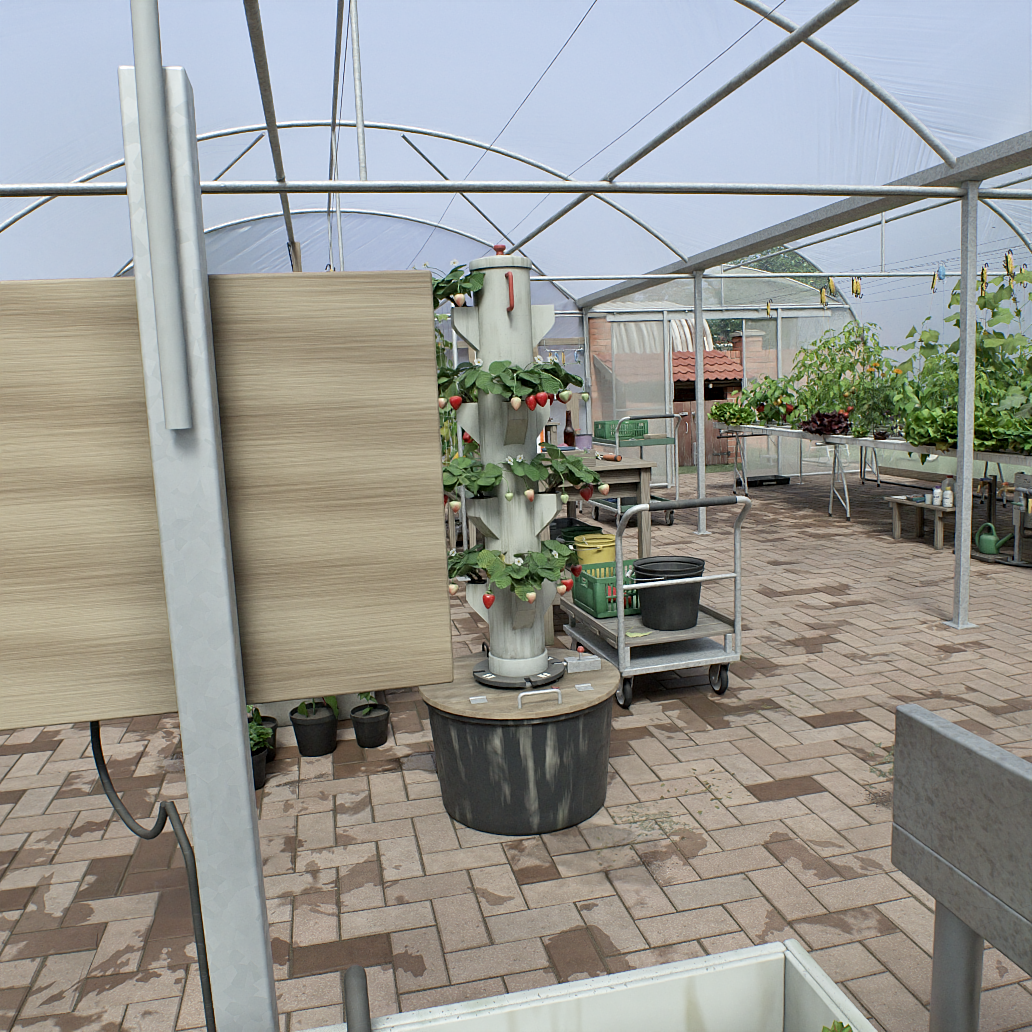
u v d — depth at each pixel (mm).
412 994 1794
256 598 619
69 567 590
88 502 587
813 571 5546
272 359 601
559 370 2502
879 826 2376
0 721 593
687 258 6777
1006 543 6138
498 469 2385
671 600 3345
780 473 10483
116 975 1882
